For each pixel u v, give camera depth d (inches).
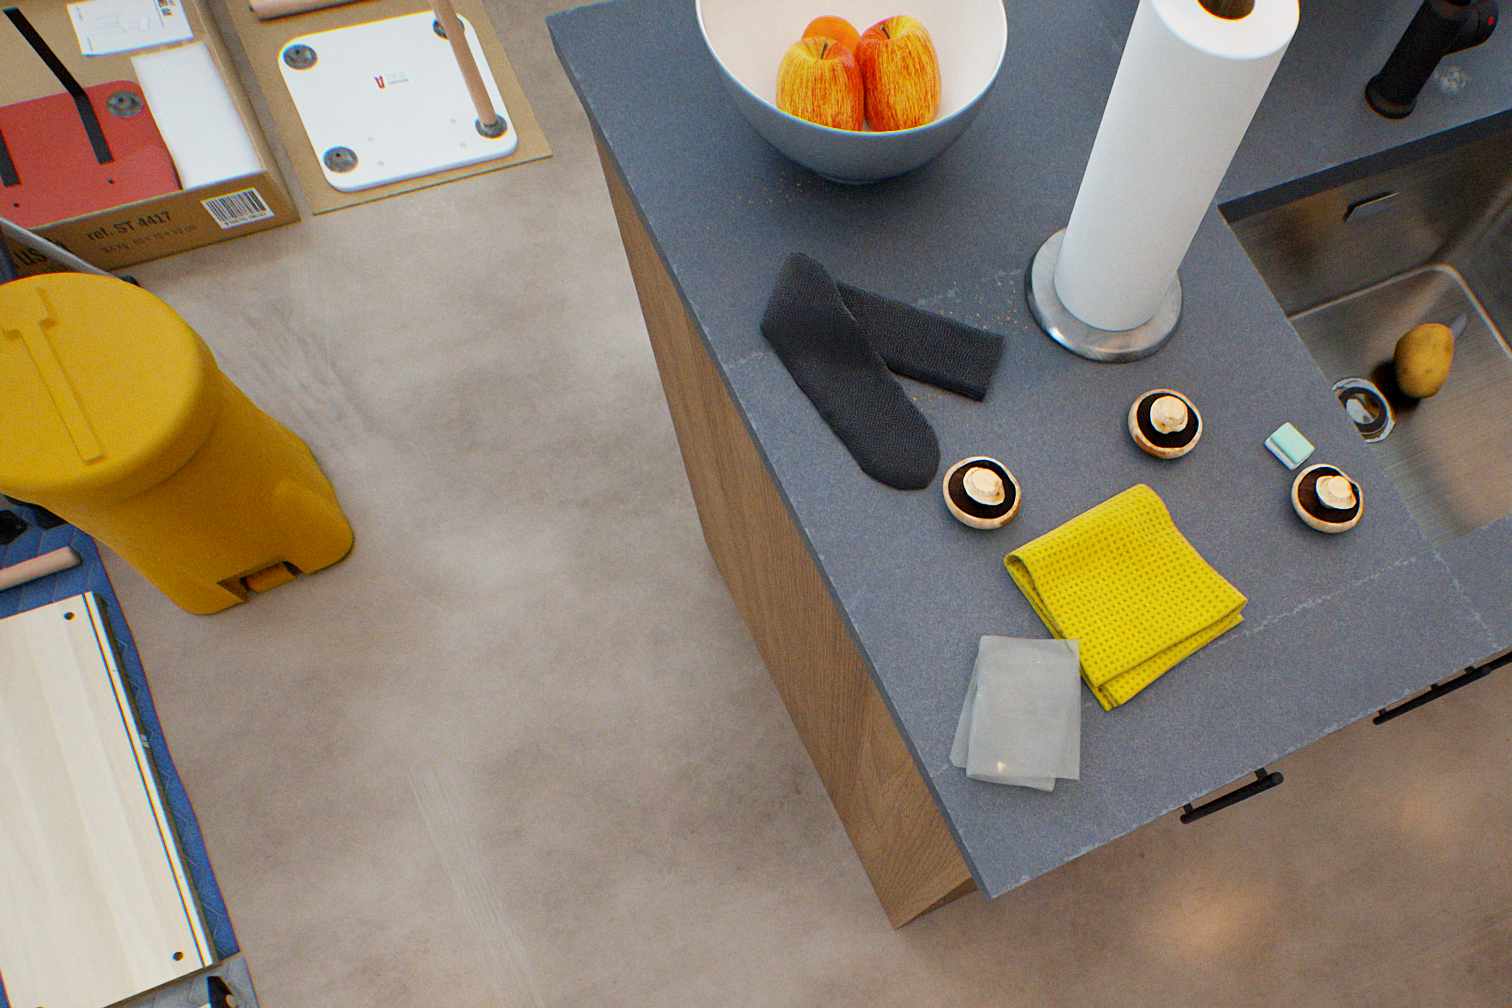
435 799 58.10
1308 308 41.27
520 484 63.75
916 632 26.15
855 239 29.03
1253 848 63.97
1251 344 29.94
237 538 53.58
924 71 27.24
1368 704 27.36
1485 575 28.93
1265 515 28.47
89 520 48.34
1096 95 31.62
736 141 29.36
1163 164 22.96
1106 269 26.53
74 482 44.58
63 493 44.87
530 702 60.27
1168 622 26.64
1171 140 22.31
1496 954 64.31
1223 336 29.88
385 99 68.98
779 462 26.88
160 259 64.44
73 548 58.82
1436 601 28.49
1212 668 27.01
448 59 70.49
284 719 58.14
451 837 57.68
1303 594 27.97
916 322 28.17
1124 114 22.60
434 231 67.57
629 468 65.02
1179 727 26.44
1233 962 61.88
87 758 55.31
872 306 28.14
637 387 66.58
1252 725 26.74
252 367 63.39
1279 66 32.97
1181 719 26.51
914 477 26.94
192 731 57.30
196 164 64.81
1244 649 27.29
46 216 62.86
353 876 56.44
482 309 66.55
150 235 62.74
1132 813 25.66
